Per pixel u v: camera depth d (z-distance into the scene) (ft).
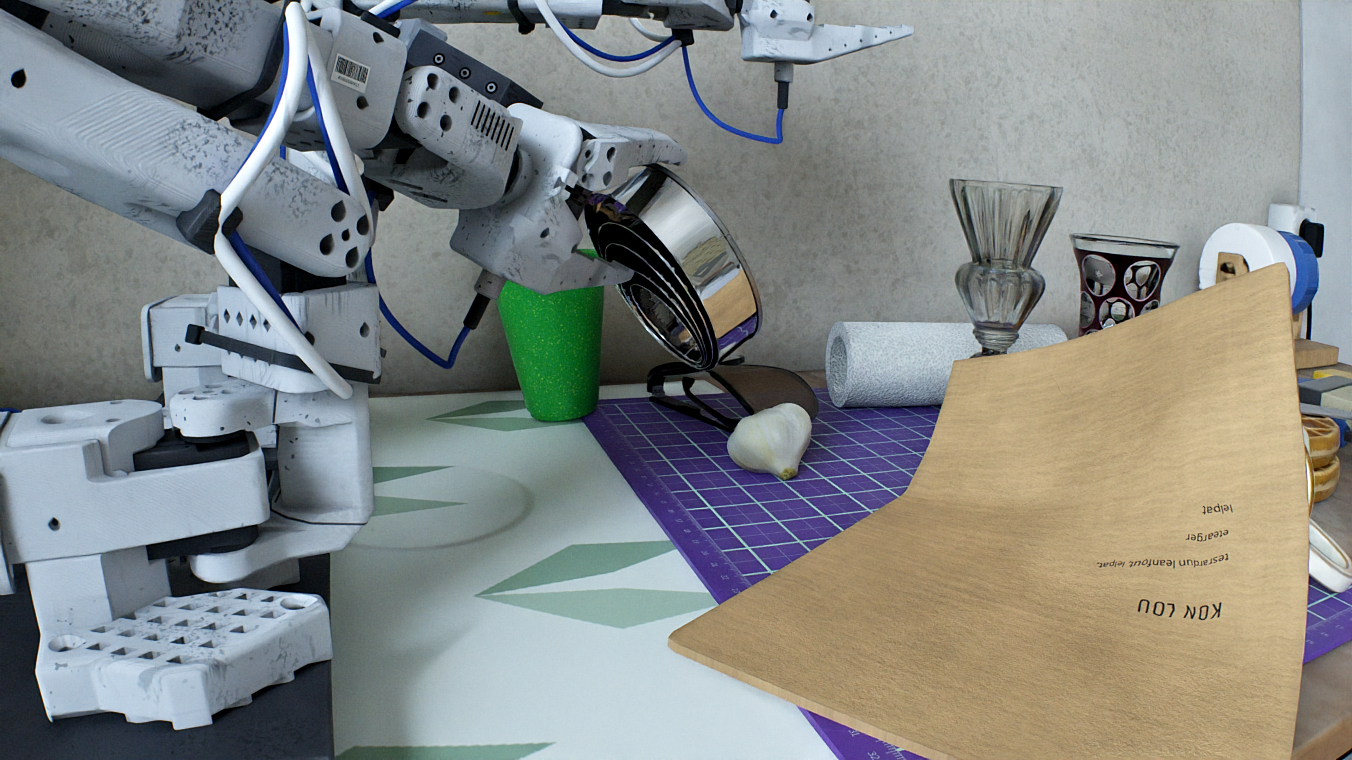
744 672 0.907
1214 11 2.952
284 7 0.684
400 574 1.156
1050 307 2.863
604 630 1.038
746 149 2.374
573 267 1.218
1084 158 2.807
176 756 0.594
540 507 1.428
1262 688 0.789
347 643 0.965
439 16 1.470
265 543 0.808
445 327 2.183
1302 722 0.763
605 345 2.339
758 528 1.338
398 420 1.892
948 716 0.816
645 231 1.277
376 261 2.093
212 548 0.770
